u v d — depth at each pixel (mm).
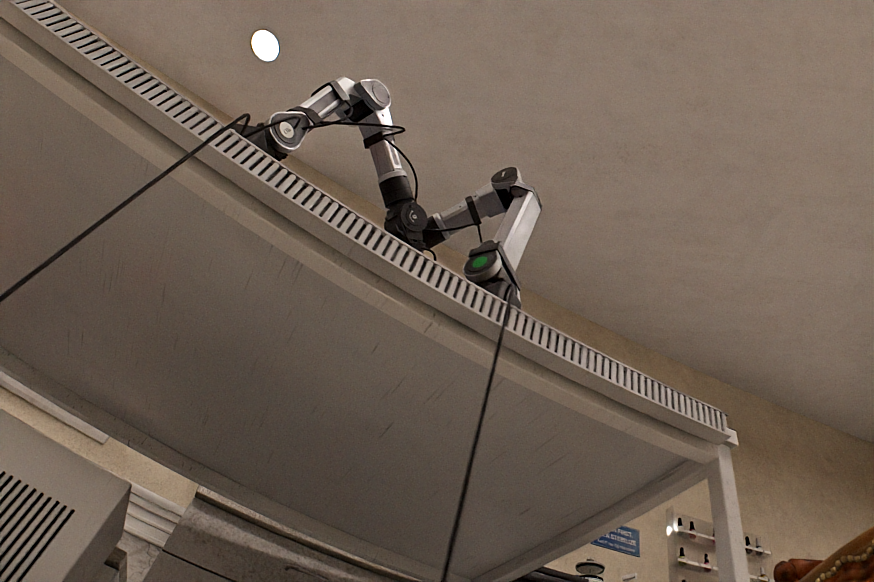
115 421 858
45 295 710
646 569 1862
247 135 625
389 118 1035
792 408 3287
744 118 2371
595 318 2925
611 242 2686
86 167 585
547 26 2212
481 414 488
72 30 506
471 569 1050
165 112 527
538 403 738
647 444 780
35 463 447
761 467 2709
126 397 825
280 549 974
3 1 465
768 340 2987
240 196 570
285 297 666
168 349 743
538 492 861
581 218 2627
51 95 538
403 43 2254
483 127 2424
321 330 691
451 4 2177
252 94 2375
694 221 2619
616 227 2645
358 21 2212
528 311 2713
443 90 2348
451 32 2230
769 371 3113
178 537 870
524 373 664
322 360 721
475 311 635
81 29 519
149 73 547
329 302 665
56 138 567
